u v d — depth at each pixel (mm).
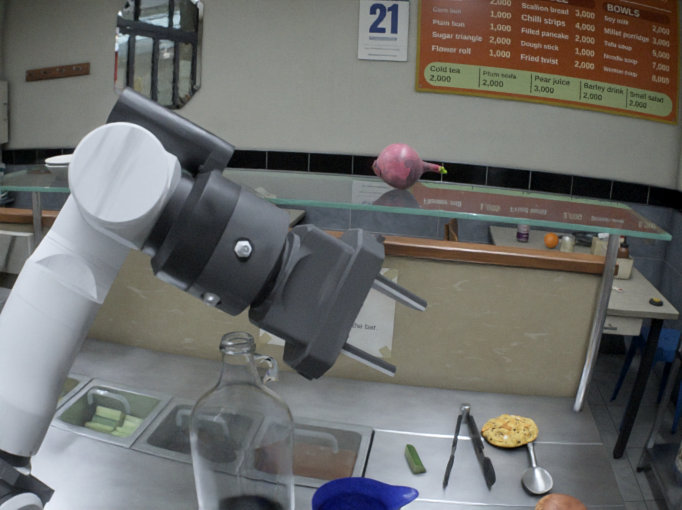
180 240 357
